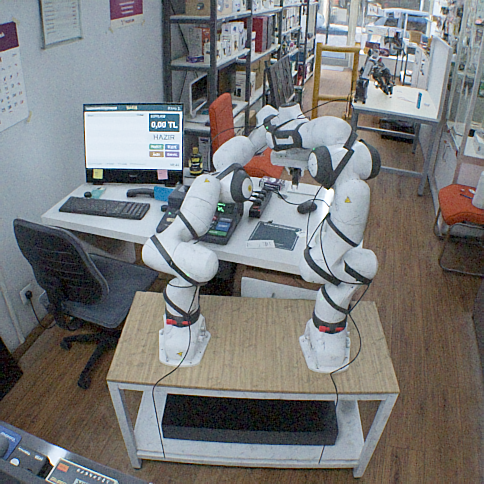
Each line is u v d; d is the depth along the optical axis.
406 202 3.875
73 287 1.737
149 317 1.650
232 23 3.598
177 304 1.431
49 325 2.435
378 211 3.709
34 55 1.912
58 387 2.064
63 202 2.139
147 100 3.137
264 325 1.634
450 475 1.686
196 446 1.682
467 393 2.075
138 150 2.237
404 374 2.203
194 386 1.384
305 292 1.835
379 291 2.793
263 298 1.766
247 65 4.023
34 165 2.104
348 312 1.437
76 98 2.324
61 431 1.849
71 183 2.450
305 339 1.562
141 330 1.590
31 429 1.838
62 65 2.136
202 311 1.690
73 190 2.482
